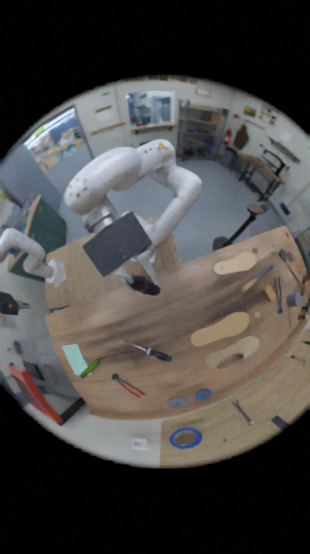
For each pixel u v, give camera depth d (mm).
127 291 496
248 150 1342
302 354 215
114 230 224
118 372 403
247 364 400
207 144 1654
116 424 220
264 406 127
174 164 260
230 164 1949
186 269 518
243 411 155
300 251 592
